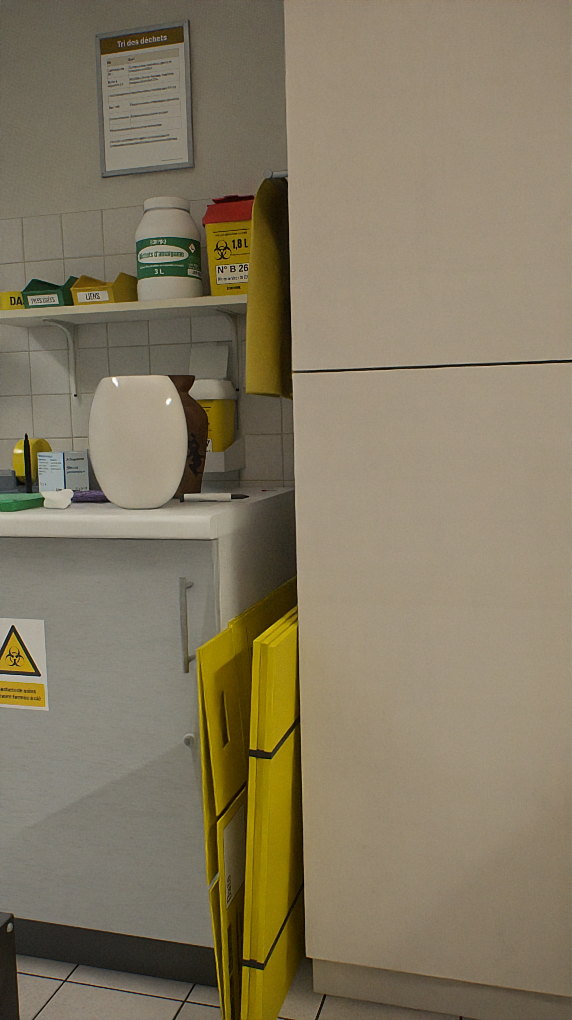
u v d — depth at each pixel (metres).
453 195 1.335
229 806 1.459
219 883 1.410
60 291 1.915
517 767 1.398
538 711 1.380
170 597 1.492
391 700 1.444
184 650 1.449
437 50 1.320
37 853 1.620
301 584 1.466
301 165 1.394
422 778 1.443
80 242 2.077
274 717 1.375
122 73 2.004
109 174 2.034
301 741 1.495
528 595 1.365
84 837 1.588
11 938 1.125
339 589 1.449
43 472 1.946
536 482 1.345
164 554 1.486
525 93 1.292
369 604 1.437
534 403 1.333
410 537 1.407
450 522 1.387
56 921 1.624
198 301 1.821
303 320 1.419
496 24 1.293
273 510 1.779
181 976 1.631
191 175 1.992
